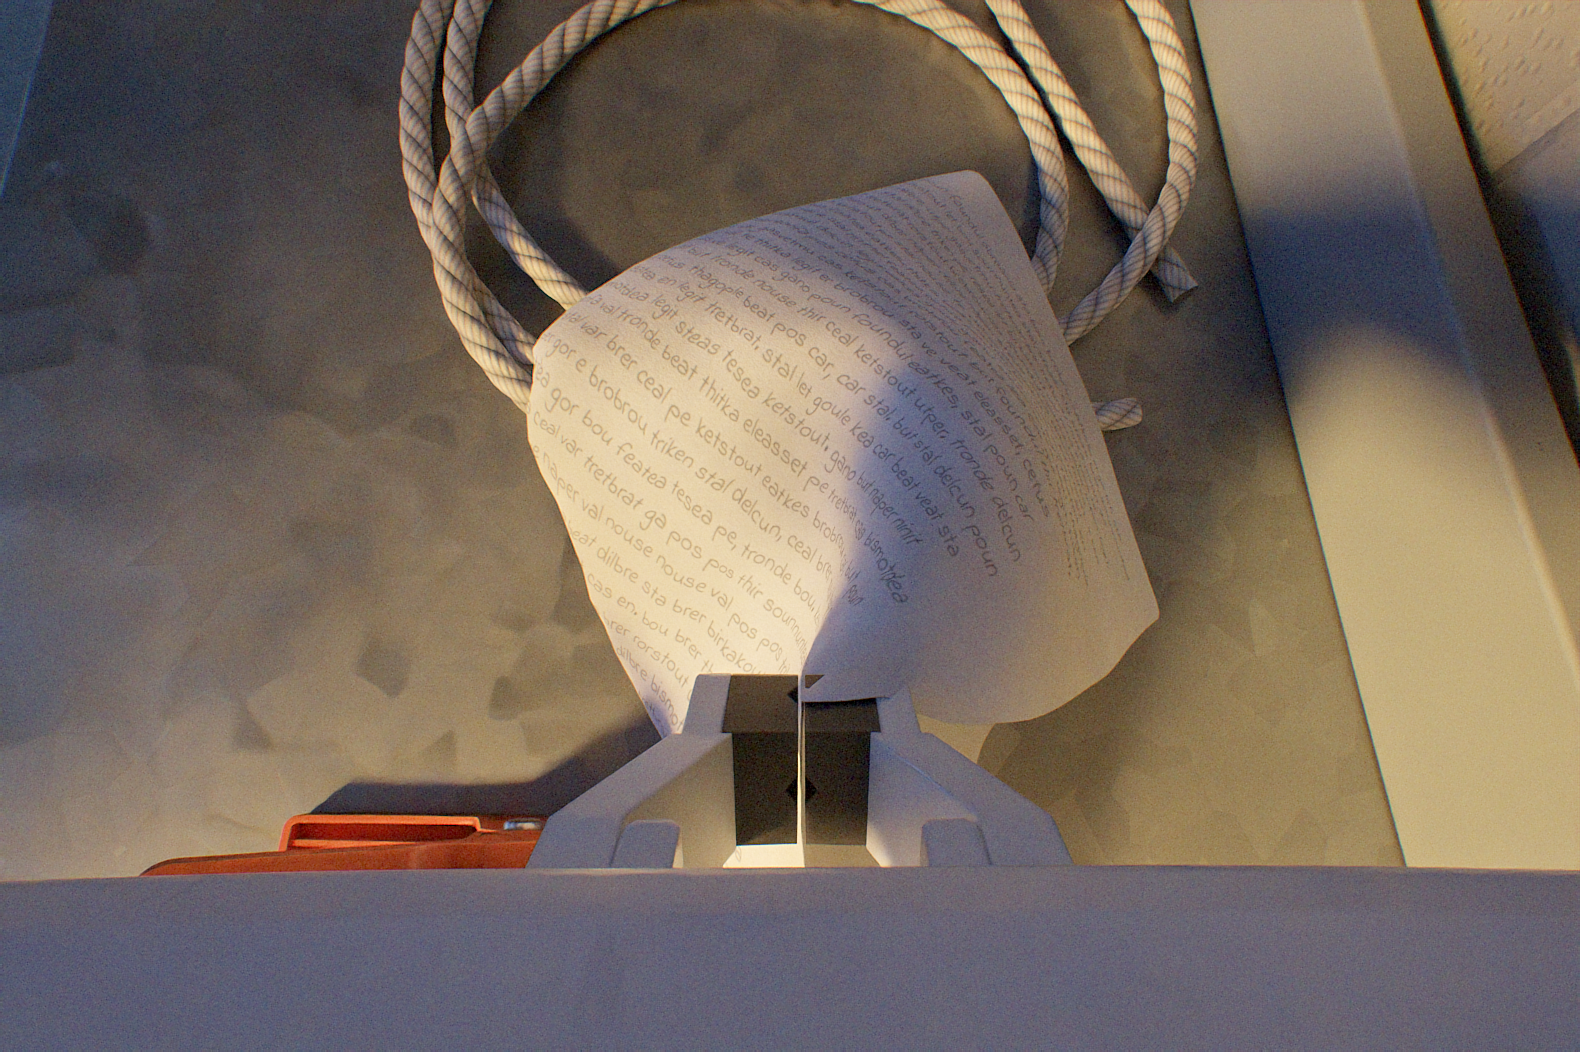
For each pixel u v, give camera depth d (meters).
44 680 0.195
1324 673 0.219
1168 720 0.212
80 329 0.222
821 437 0.153
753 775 0.095
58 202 0.233
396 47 0.258
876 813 0.095
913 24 0.277
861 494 0.143
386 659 0.202
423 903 0.056
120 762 0.191
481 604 0.208
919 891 0.058
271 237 0.235
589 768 0.198
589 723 0.201
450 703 0.200
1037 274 0.237
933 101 0.268
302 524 0.211
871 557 0.128
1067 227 0.256
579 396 0.147
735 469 0.152
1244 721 0.213
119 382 0.218
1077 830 0.202
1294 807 0.207
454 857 0.137
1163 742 0.210
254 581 0.205
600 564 0.158
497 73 0.258
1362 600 0.214
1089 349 0.244
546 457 0.150
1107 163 0.254
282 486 0.213
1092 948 0.053
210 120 0.245
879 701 0.099
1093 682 0.146
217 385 0.220
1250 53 0.254
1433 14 0.224
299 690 0.198
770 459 0.153
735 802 0.096
